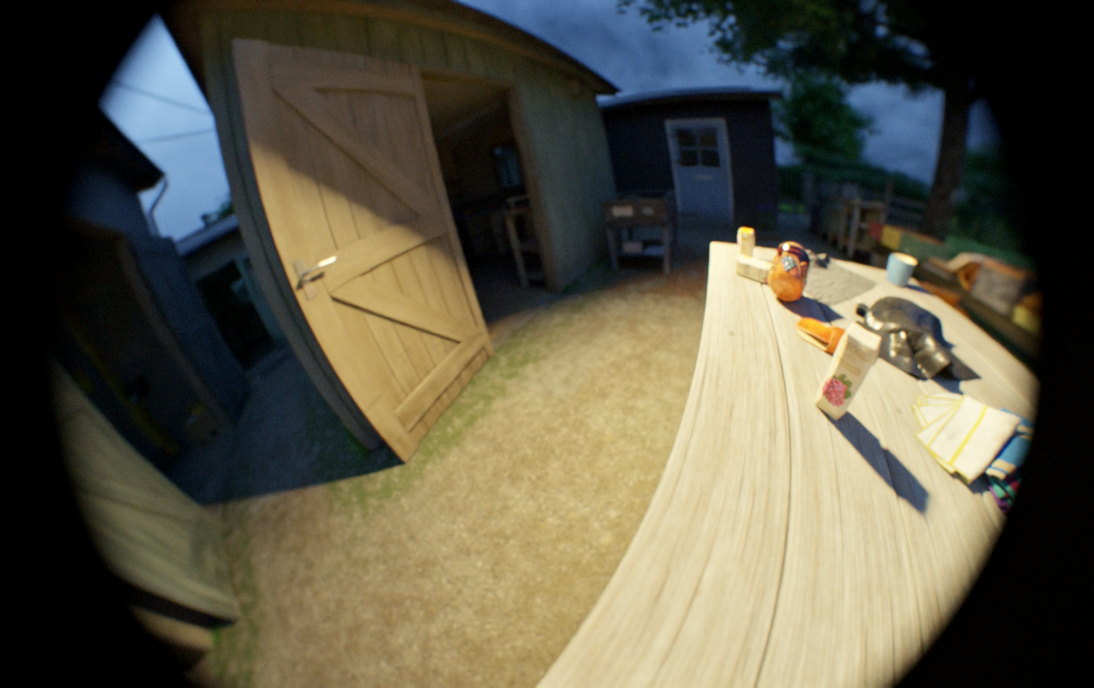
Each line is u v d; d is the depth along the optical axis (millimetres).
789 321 333
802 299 375
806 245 2801
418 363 1285
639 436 1086
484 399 1510
